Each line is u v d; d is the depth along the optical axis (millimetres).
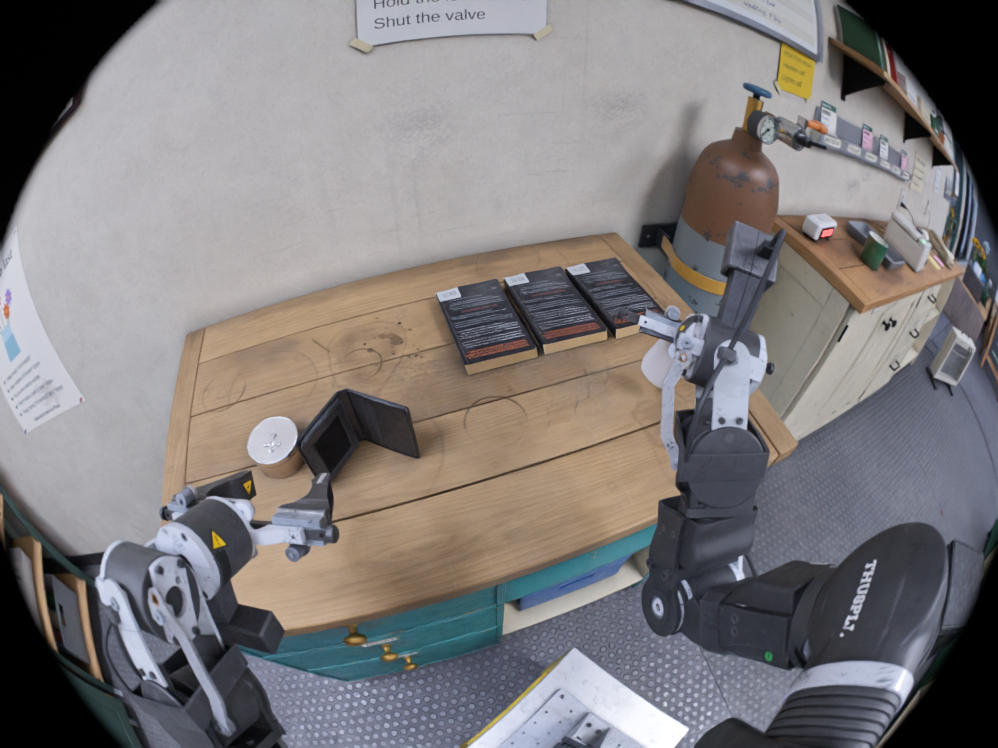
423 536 498
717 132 793
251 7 344
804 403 1179
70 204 390
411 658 891
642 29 571
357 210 706
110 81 263
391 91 565
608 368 669
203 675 147
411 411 614
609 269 797
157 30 252
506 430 595
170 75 361
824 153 905
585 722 623
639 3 522
